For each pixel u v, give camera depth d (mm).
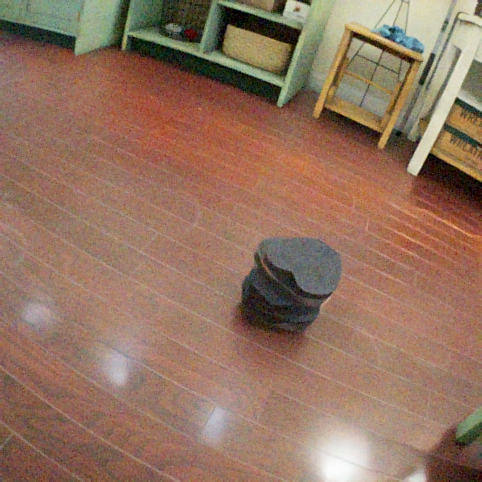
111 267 838
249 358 760
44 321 690
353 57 1885
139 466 545
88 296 765
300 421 679
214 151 1317
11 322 663
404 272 1099
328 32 1942
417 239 1255
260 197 1183
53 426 549
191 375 700
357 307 943
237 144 1395
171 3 1938
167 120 1404
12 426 522
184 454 582
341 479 602
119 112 1367
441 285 1102
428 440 694
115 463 537
